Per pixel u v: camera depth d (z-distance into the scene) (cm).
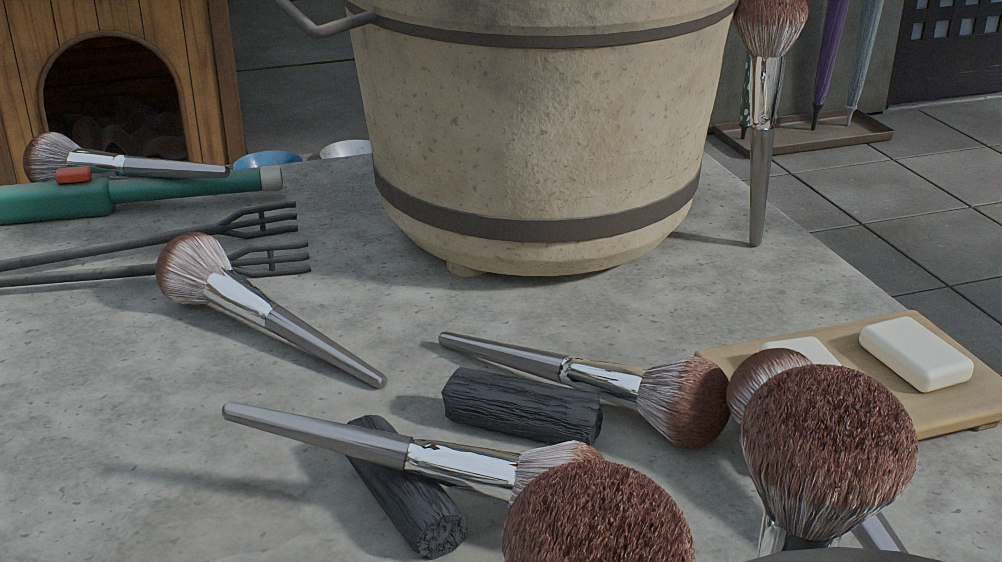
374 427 55.7
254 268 77.1
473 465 51.1
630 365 60.1
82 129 254.4
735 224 83.6
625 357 67.0
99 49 275.3
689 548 27.0
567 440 58.2
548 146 66.6
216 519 53.8
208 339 68.7
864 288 74.7
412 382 64.5
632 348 67.9
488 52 63.4
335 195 88.2
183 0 218.0
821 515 29.6
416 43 65.2
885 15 288.0
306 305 72.5
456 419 60.1
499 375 60.1
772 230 82.7
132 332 69.4
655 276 76.2
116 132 253.5
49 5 210.3
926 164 270.1
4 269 74.5
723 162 270.6
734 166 268.3
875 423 29.0
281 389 63.8
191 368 65.8
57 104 278.2
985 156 274.9
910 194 253.8
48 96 276.6
